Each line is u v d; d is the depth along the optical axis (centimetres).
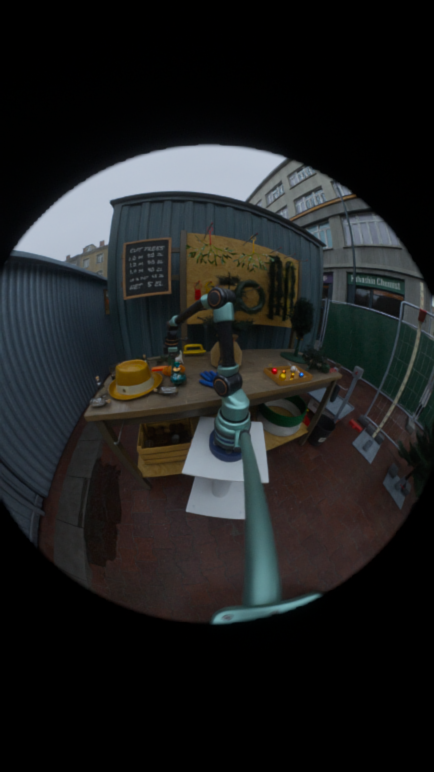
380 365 165.5
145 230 62.1
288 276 92.5
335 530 40.1
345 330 248.5
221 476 45.6
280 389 63.8
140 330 107.3
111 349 285.8
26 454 40.8
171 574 31.3
